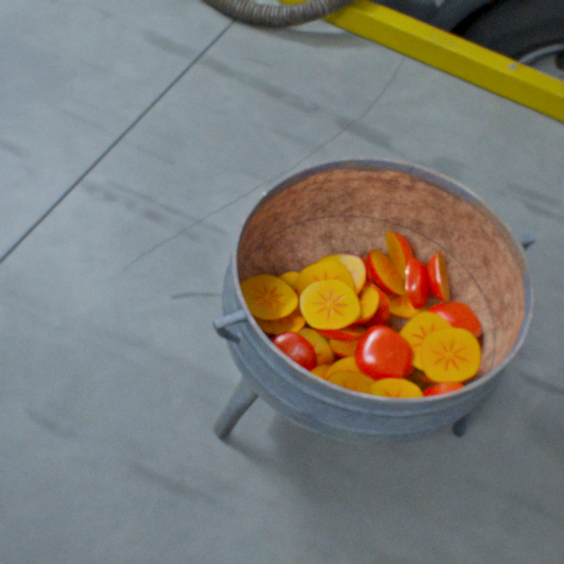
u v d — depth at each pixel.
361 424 0.930
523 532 1.122
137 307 1.248
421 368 1.054
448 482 1.149
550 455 1.190
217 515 1.086
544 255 1.396
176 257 1.307
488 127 1.553
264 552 1.067
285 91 1.544
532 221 1.435
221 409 1.171
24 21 1.567
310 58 1.602
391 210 1.159
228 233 1.345
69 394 1.157
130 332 1.223
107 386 1.170
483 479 1.158
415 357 1.057
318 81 1.569
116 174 1.386
